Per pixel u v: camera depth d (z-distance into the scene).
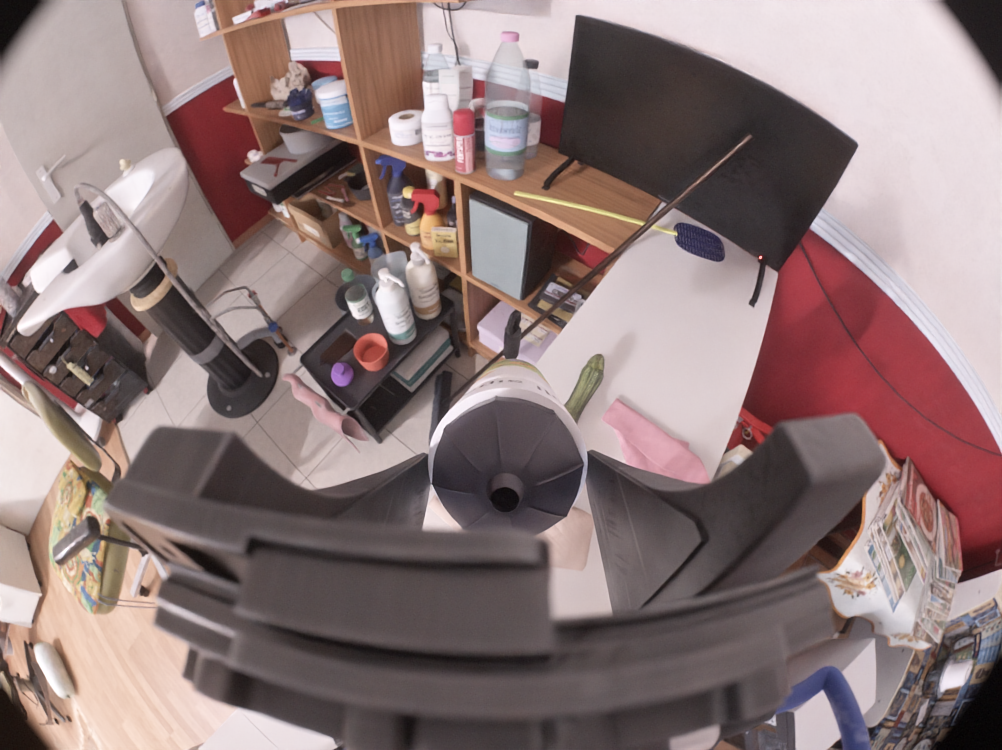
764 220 0.552
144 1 0.483
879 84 0.254
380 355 1.124
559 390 0.534
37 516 0.945
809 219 0.482
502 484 0.116
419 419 1.353
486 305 1.311
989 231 0.197
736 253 0.688
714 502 0.056
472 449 0.128
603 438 0.501
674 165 0.603
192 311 0.997
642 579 0.085
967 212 0.233
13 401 0.737
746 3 0.326
